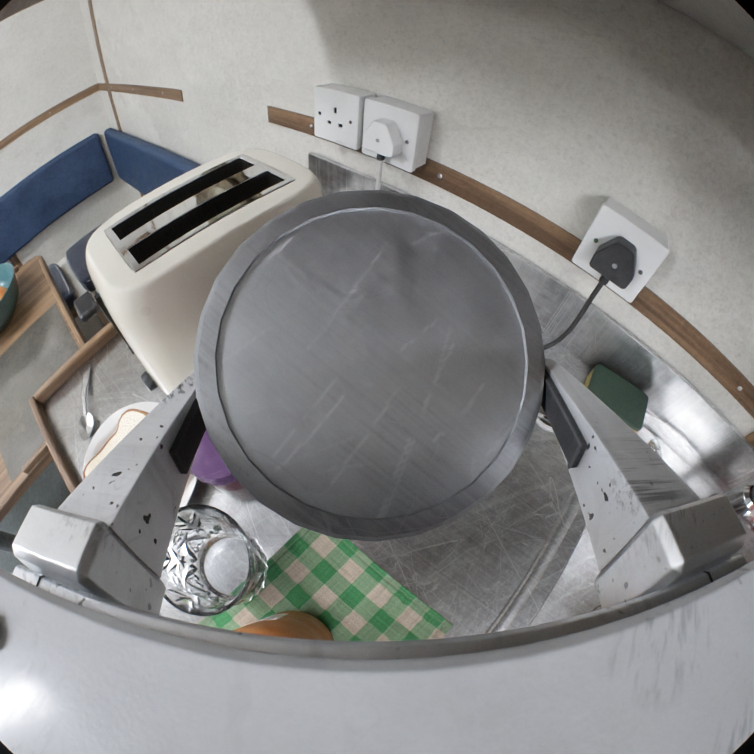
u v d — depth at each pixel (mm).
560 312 465
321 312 83
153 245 303
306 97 485
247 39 441
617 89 231
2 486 462
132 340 303
